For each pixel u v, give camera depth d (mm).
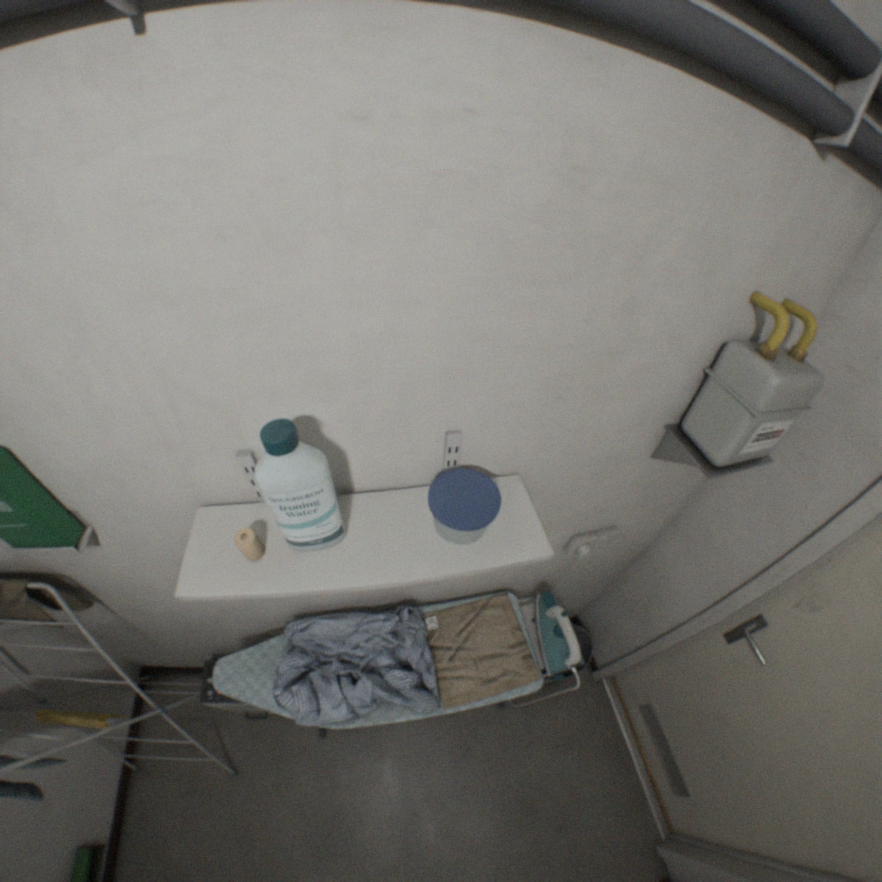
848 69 199
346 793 1134
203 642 1133
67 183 216
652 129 285
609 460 719
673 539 1079
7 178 190
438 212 335
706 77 242
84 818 729
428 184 312
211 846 886
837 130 244
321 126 253
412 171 300
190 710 1296
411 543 543
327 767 1210
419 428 550
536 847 980
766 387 443
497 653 924
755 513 753
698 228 377
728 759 800
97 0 132
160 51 173
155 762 1083
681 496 958
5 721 616
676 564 1060
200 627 1012
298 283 359
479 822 1066
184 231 287
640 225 370
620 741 1295
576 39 220
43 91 159
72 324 309
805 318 448
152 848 826
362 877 885
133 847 809
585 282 420
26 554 481
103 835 766
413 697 748
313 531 482
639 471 783
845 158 300
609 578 1376
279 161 267
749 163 312
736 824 703
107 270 285
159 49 172
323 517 470
